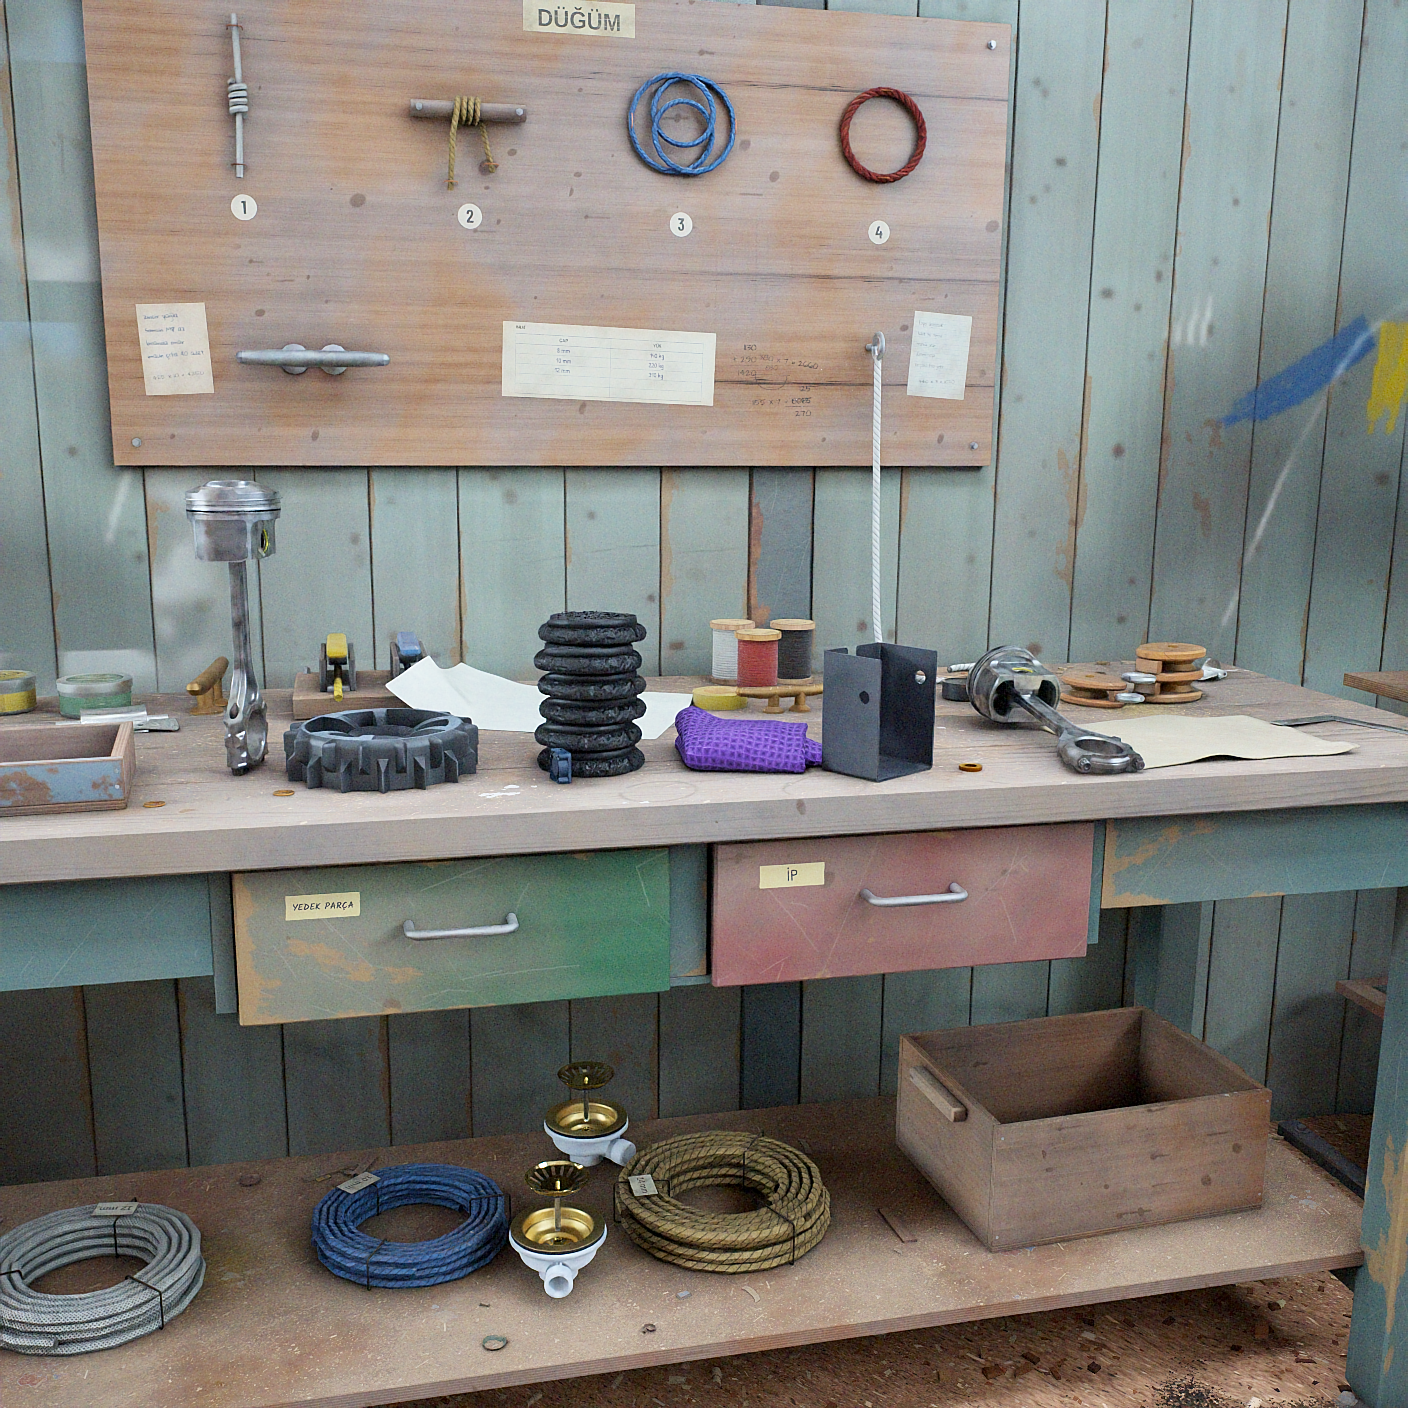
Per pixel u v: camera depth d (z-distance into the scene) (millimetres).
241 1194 2013
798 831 1517
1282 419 2374
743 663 2019
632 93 2024
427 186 1986
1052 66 2173
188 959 1437
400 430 2041
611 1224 1949
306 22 1913
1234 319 2322
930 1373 1952
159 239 1923
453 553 2111
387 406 2030
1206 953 2543
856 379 2177
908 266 2162
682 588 2199
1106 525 2340
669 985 1541
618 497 2150
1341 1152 2535
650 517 2167
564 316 2062
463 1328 1726
